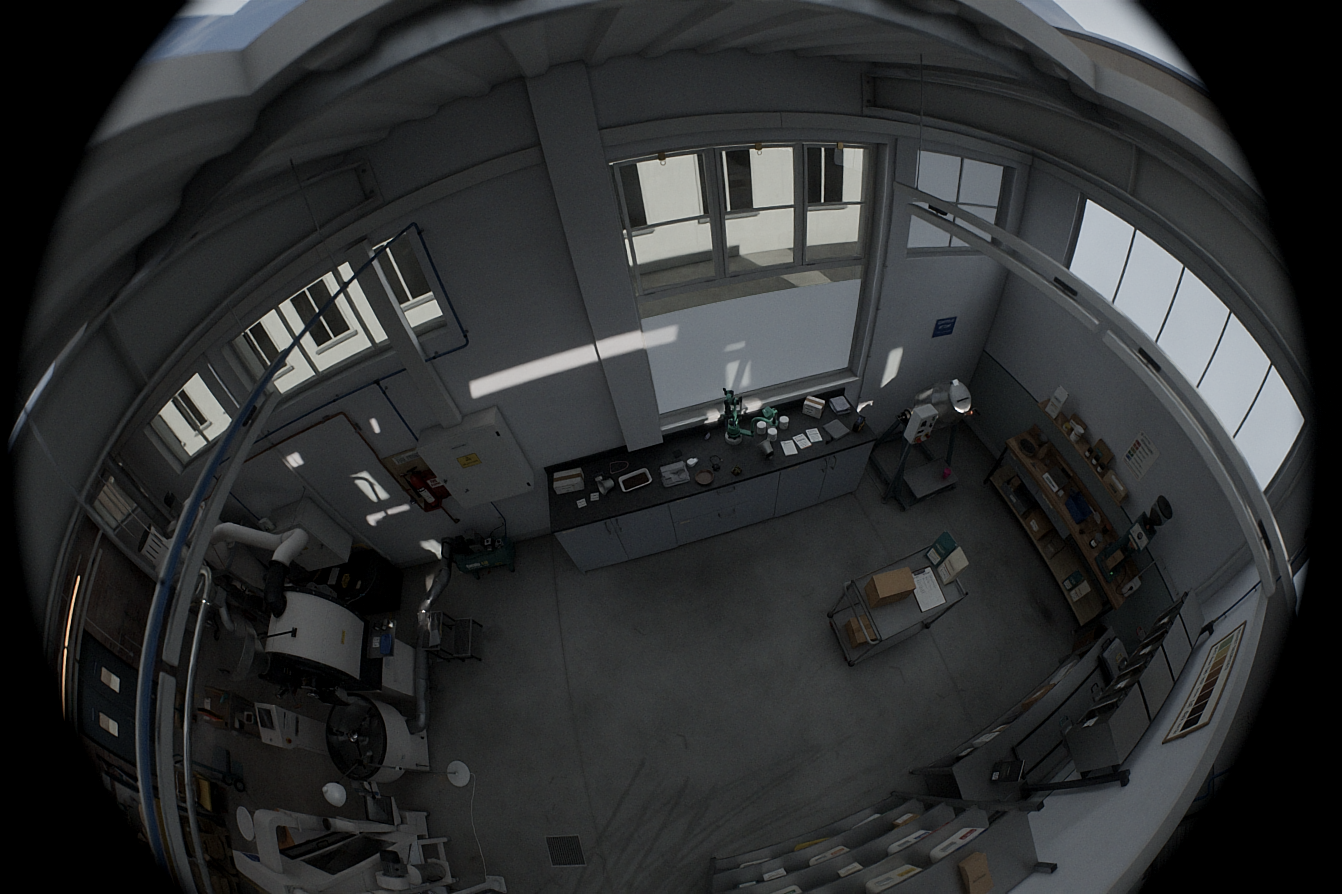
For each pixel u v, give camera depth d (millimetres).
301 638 1816
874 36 748
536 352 2616
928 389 3140
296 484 2765
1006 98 841
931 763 2064
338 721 2195
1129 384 1761
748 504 3468
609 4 412
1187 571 1112
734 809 2195
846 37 848
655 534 3464
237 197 642
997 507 3420
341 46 253
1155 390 526
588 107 1500
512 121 1533
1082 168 688
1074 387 2444
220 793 1500
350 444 2680
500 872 1857
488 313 2318
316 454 2630
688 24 828
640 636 3282
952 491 3679
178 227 319
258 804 1688
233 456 878
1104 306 658
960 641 2673
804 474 3349
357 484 2989
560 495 3283
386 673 2510
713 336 3023
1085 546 2183
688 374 3238
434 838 1896
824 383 3504
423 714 2586
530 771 2529
